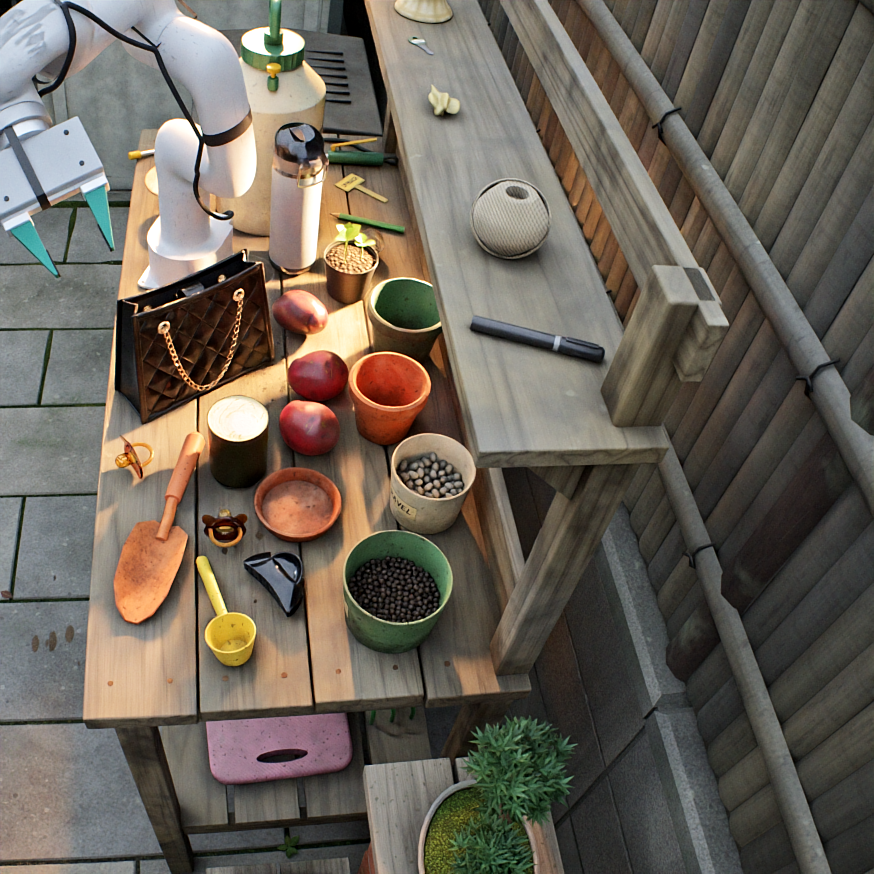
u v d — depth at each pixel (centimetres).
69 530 208.5
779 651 91.2
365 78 204.8
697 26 103.8
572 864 143.2
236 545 115.6
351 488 124.5
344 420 132.2
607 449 72.4
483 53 114.6
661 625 118.3
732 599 99.4
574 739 142.4
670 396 72.0
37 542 204.8
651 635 117.0
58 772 171.9
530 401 74.3
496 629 108.9
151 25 106.5
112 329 253.3
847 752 79.6
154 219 155.1
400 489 115.9
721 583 101.6
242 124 116.1
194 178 123.9
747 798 97.8
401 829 99.2
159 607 107.9
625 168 75.1
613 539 126.3
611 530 127.2
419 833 99.3
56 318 252.2
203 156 123.0
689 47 106.0
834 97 79.2
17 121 92.7
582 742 139.0
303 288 149.4
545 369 77.0
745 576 96.5
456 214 89.5
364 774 103.7
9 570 198.8
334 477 125.2
